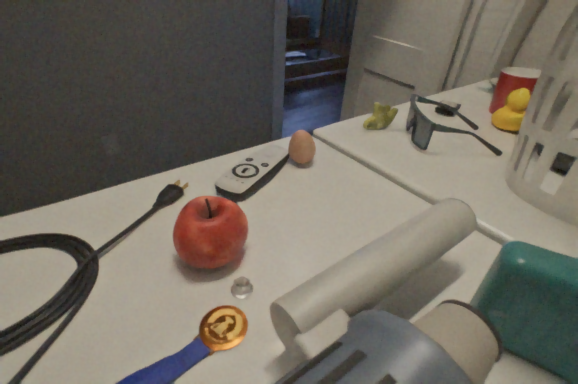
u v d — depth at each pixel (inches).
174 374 9.50
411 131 24.83
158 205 15.42
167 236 14.24
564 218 16.71
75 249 13.36
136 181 17.47
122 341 10.36
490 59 40.64
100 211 15.34
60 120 58.74
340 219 15.82
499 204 17.65
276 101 85.48
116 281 12.19
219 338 10.50
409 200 17.46
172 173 18.29
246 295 11.90
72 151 62.31
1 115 54.41
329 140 23.20
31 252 13.15
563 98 22.01
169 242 13.96
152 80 64.91
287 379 6.77
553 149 15.92
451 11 37.72
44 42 52.96
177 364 9.76
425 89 43.21
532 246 9.70
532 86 26.24
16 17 50.73
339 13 174.41
